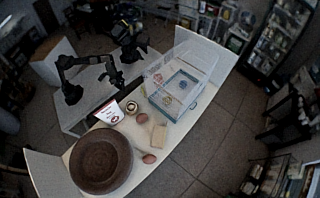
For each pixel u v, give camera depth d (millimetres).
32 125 1323
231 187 920
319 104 386
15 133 1096
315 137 371
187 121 685
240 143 1213
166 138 634
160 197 941
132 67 978
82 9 2466
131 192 969
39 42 3486
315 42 582
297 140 619
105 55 545
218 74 736
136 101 768
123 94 1670
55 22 3762
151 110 731
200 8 1627
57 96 836
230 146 1210
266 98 1549
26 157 247
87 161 507
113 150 554
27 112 1465
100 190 383
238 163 1075
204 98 767
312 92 580
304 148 473
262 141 1169
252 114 1417
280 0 617
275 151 965
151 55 1056
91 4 1929
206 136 1310
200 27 2451
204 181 1014
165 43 2329
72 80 931
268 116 1367
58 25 4007
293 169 368
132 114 687
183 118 697
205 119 1432
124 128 669
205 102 751
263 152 1084
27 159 245
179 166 1136
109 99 1629
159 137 558
